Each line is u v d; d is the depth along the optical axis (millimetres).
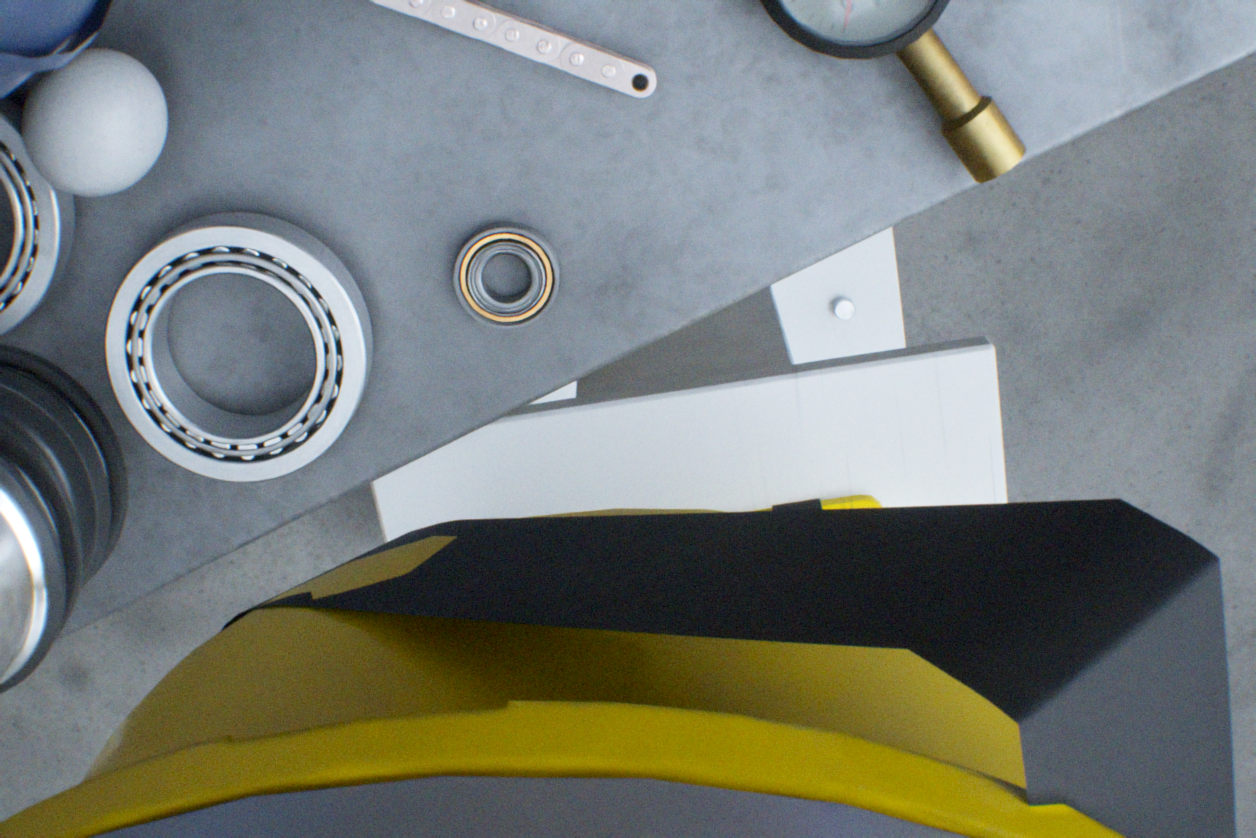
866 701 80
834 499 557
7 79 307
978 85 456
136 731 94
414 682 83
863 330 1391
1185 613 60
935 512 72
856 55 432
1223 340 1406
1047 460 1449
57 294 478
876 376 542
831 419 547
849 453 552
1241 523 1472
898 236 1374
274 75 455
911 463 553
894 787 52
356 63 454
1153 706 59
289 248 453
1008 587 60
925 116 459
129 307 459
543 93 457
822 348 1397
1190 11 447
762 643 84
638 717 54
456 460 553
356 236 473
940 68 436
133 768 55
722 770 51
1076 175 1352
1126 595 59
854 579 67
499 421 548
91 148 420
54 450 471
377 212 470
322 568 1488
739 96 458
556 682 81
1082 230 1370
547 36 441
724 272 477
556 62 445
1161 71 453
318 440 474
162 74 454
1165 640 59
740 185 467
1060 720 55
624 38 452
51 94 418
